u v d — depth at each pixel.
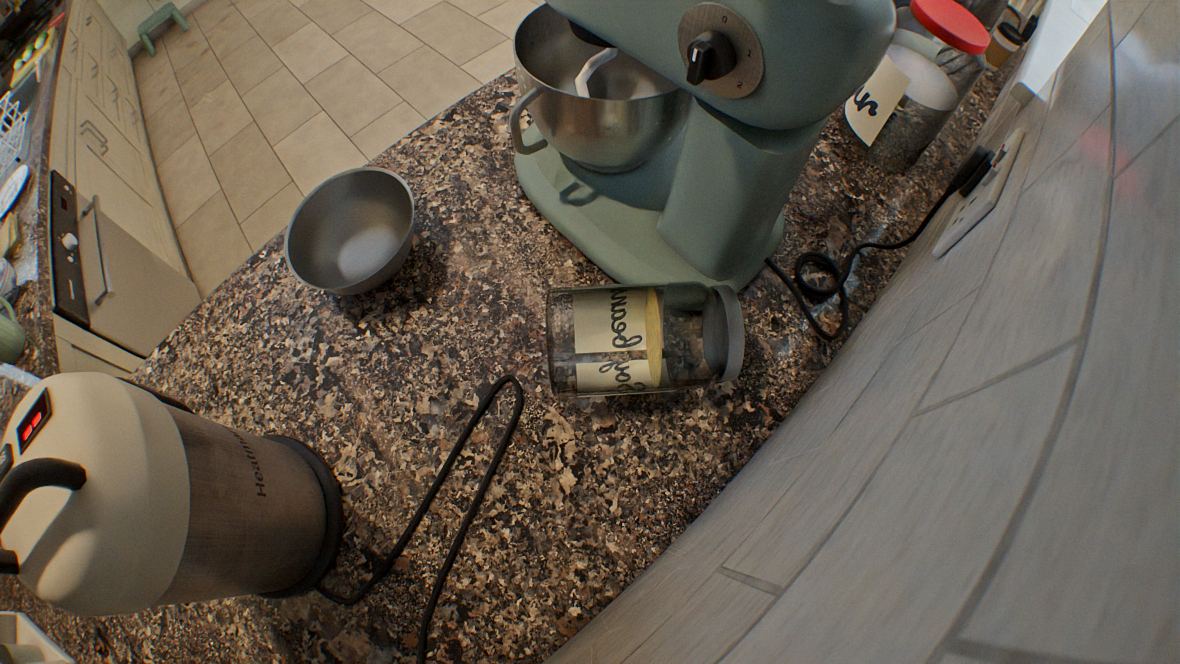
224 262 1.626
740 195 0.381
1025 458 0.091
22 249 0.606
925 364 0.218
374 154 1.800
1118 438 0.061
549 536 0.437
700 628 0.197
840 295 0.530
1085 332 0.096
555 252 0.555
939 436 0.148
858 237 0.562
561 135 0.457
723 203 0.403
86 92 1.239
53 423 0.177
